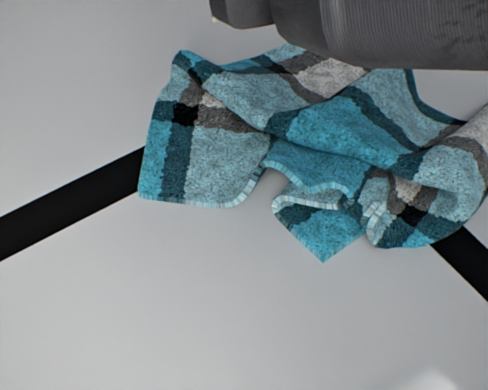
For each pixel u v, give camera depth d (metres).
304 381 0.513
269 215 0.587
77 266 0.549
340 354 0.526
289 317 0.540
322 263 0.567
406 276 0.566
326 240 0.573
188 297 0.542
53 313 0.527
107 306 0.533
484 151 0.590
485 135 0.596
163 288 0.545
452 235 0.589
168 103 0.630
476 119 0.610
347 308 0.547
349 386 0.513
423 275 0.567
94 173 0.596
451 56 0.154
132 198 0.586
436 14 0.152
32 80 0.647
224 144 0.616
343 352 0.527
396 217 0.585
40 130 0.617
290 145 0.598
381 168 0.576
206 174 0.598
